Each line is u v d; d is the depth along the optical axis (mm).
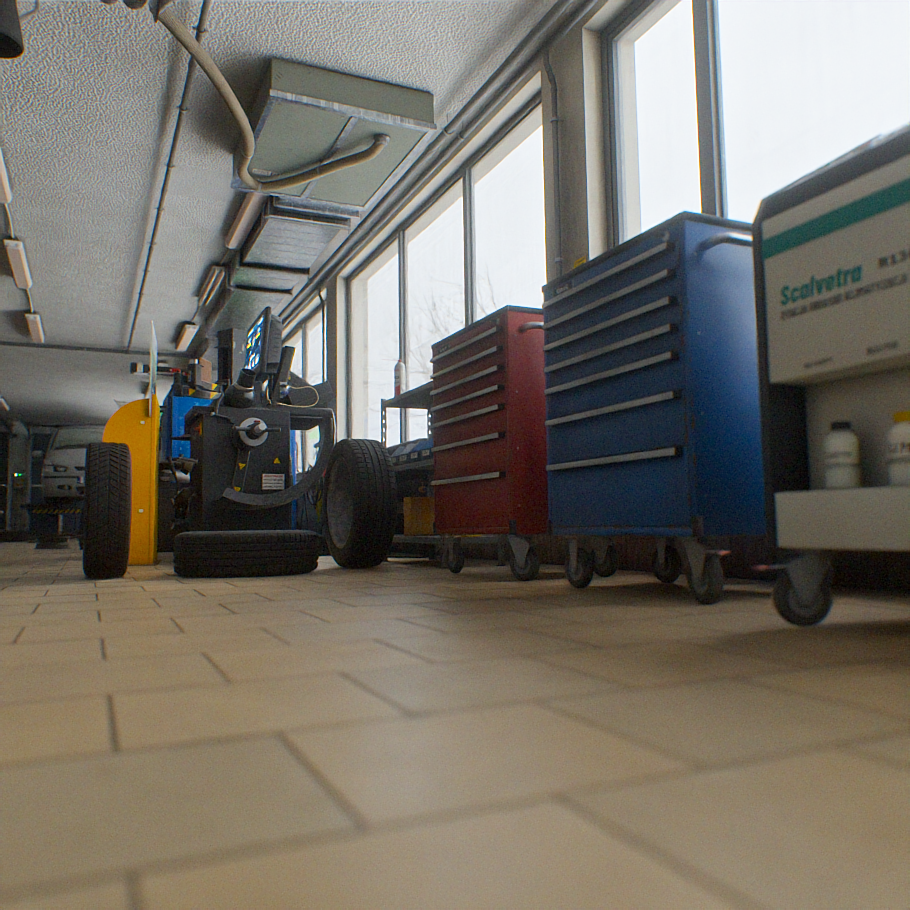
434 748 729
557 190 3818
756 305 1597
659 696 931
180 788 628
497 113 4523
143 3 2868
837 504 1418
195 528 4811
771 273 1569
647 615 1729
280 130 4431
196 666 1178
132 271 7511
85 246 6828
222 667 1166
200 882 462
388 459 3724
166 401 7038
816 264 1472
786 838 512
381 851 501
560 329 2490
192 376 5247
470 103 4379
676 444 1985
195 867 482
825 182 1492
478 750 721
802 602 1496
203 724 831
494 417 2883
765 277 1583
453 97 4528
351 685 1022
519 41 4010
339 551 3821
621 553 3370
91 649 1360
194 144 5038
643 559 3236
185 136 4933
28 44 3975
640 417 2117
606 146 3714
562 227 3864
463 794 605
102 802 599
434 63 4191
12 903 439
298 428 5373
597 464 2291
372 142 4586
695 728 785
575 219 3761
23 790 629
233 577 3235
